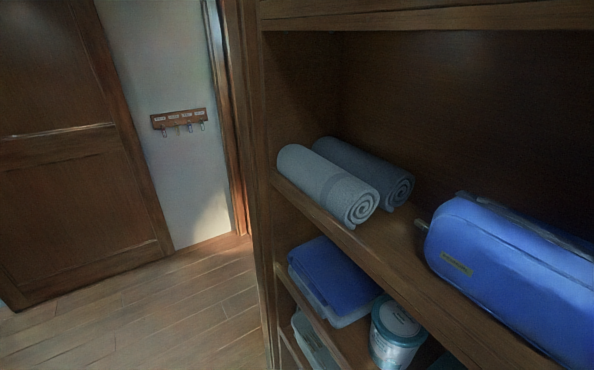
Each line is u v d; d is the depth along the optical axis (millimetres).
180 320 1499
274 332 1038
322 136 662
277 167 606
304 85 571
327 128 659
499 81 355
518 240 276
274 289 913
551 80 312
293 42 516
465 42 377
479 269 302
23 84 1156
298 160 539
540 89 322
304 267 674
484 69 366
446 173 455
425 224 459
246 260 1887
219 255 1930
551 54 306
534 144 342
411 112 481
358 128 609
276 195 668
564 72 301
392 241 438
